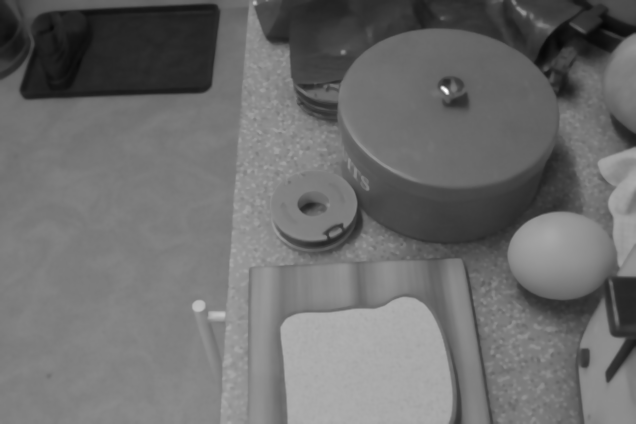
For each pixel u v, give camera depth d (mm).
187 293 1644
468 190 557
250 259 607
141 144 1892
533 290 558
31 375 1532
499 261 603
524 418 527
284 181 652
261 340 551
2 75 2033
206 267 1681
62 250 1711
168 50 2083
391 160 569
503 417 528
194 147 1883
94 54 2082
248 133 685
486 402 521
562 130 682
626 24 720
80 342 1576
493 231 613
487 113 594
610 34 725
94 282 1662
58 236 1734
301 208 636
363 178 602
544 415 528
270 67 733
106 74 2034
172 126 1925
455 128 585
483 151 572
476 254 607
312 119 693
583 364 507
